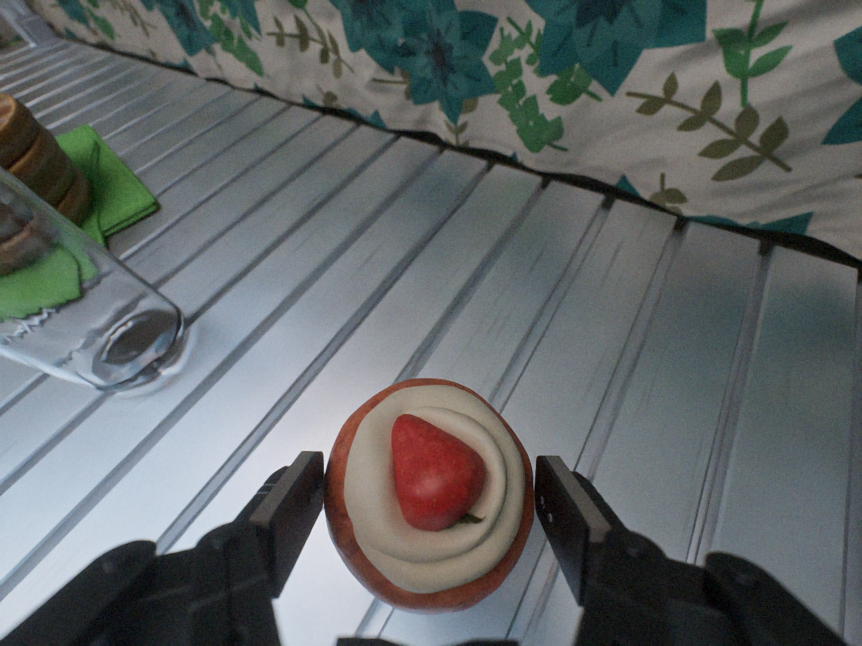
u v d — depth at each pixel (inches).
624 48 9.10
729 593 2.51
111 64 22.48
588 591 2.29
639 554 2.83
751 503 6.68
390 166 13.66
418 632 6.10
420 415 4.40
